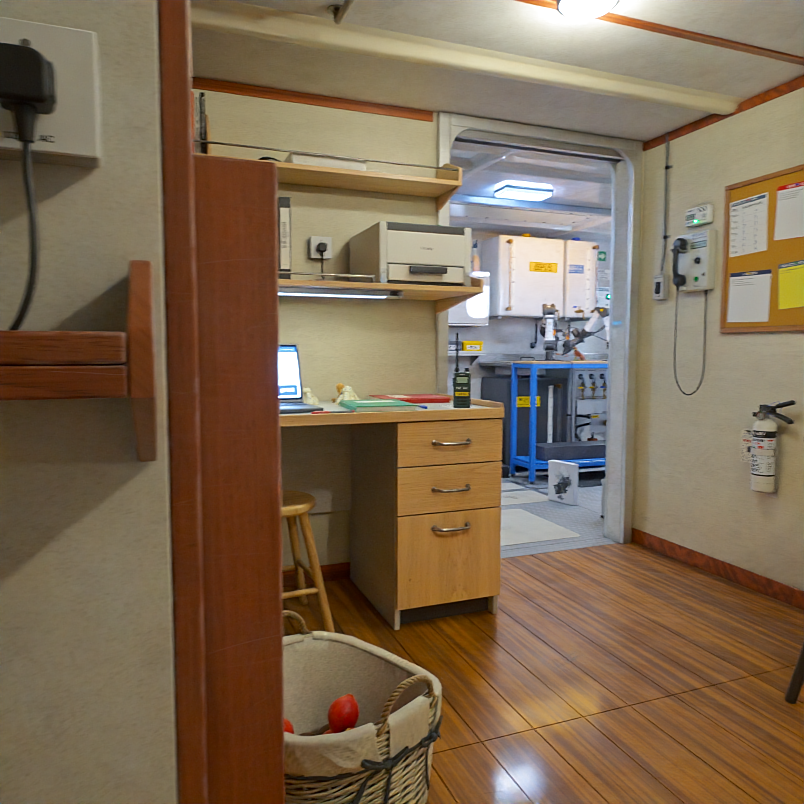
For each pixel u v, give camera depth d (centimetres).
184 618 51.5
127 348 34.8
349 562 268.2
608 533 327.2
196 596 51.8
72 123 43.4
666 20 193.3
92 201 47.1
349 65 224.1
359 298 262.5
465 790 139.5
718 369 270.6
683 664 195.7
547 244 512.1
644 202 308.6
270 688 60.7
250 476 58.6
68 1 45.7
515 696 177.4
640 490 316.1
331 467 259.9
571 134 290.1
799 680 173.0
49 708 48.4
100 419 48.3
